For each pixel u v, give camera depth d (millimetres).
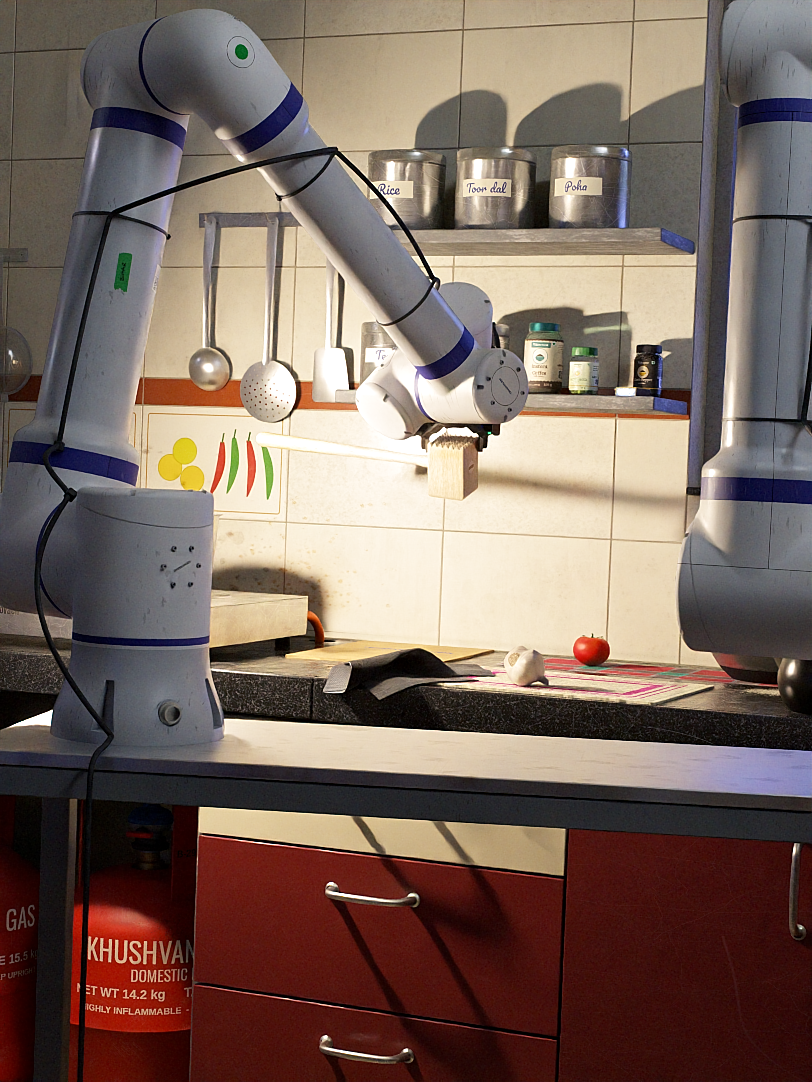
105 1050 3189
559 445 3400
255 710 2967
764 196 2274
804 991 2681
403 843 2902
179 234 3673
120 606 2280
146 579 2279
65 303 2481
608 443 3367
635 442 3349
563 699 2783
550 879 2816
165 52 2416
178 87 2426
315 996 2961
